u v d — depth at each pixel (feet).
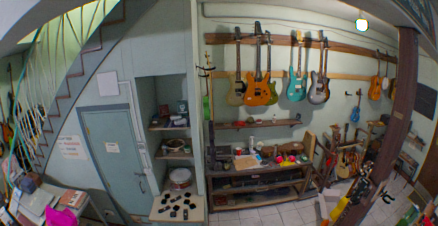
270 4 5.966
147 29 3.578
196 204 4.974
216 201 7.494
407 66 1.449
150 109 5.157
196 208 4.813
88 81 3.859
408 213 2.457
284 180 7.139
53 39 5.610
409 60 1.374
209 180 6.515
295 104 7.582
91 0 1.314
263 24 6.306
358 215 2.440
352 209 2.687
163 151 5.344
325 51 6.333
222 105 7.385
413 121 6.070
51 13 1.146
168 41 3.719
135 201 5.376
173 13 3.501
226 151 7.195
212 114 5.109
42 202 3.048
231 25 6.273
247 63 6.832
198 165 4.921
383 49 6.748
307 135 7.167
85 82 3.791
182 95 5.863
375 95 7.012
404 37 1.358
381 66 7.117
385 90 7.682
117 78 3.897
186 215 4.506
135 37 3.615
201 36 6.360
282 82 7.187
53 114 3.996
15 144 4.635
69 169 4.819
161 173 5.789
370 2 1.170
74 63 3.580
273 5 6.034
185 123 5.123
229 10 6.058
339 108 7.832
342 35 6.483
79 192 4.195
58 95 3.817
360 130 8.270
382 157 2.106
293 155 7.092
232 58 6.731
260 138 8.067
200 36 6.358
